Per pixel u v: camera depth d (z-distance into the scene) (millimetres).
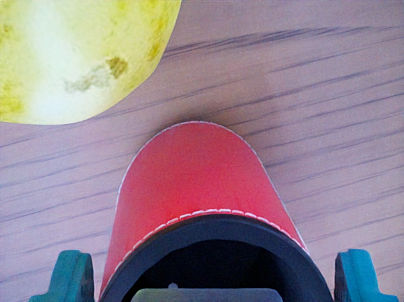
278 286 302
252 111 321
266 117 322
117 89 251
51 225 327
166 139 304
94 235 330
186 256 329
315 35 315
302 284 271
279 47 315
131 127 319
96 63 239
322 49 316
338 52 317
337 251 341
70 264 243
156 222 236
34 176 321
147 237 232
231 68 316
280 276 302
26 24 226
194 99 318
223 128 316
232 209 233
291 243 228
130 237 243
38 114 246
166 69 314
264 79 318
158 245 225
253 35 313
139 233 239
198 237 225
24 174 321
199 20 309
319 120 324
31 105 242
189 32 310
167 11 245
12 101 240
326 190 333
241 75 317
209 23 310
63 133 317
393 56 319
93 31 233
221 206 235
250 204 242
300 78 319
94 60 238
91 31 232
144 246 226
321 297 233
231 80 317
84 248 331
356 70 320
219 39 312
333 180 332
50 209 325
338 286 250
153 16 241
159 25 245
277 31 313
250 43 313
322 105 323
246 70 316
